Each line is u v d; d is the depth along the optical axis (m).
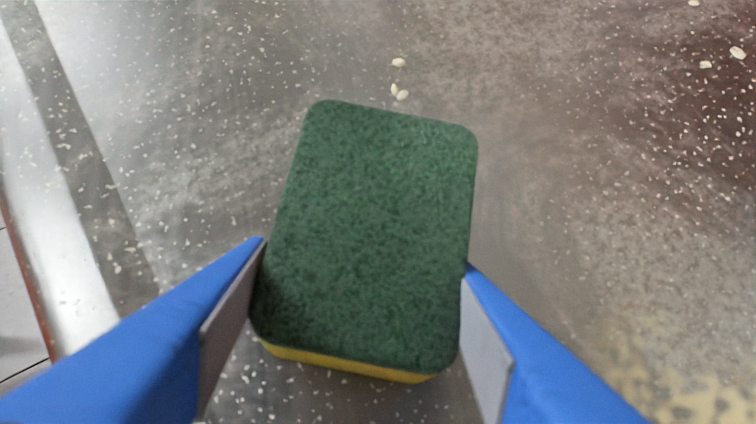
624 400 0.080
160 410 0.071
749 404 0.159
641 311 0.169
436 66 0.208
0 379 0.955
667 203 0.188
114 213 0.168
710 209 0.189
